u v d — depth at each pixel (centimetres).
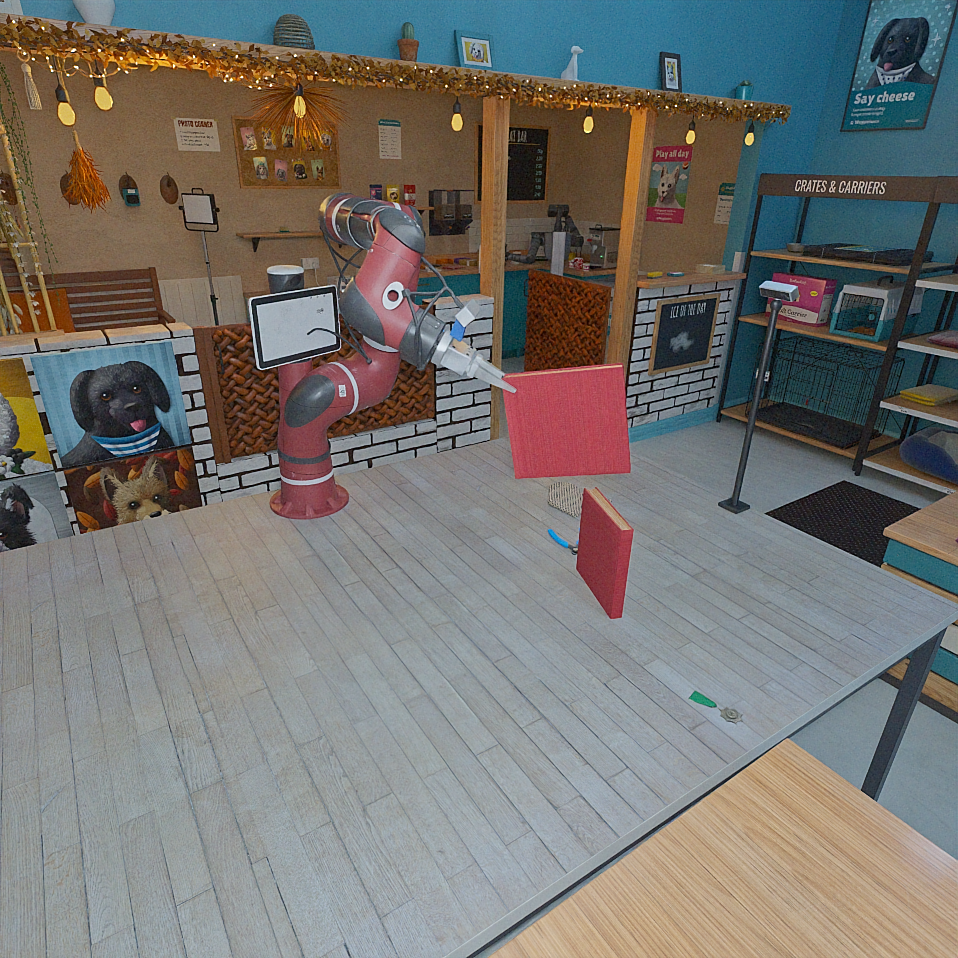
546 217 681.3
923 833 188.6
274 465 314.9
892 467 396.8
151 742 102.5
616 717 109.0
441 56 287.9
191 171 487.9
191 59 223.5
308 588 140.7
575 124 628.8
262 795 94.3
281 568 147.5
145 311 501.0
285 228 526.6
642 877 78.5
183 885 82.3
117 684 113.8
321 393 154.3
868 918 74.7
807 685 116.7
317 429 159.9
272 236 517.7
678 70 359.1
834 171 445.8
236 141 495.7
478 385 365.8
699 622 132.5
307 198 541.1
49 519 265.3
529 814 92.2
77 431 259.3
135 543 156.1
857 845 82.8
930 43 385.5
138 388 266.0
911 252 402.5
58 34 203.1
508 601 137.8
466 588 141.8
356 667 118.7
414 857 86.2
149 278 498.0
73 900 80.5
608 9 325.5
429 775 97.9
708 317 455.0
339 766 99.0
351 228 122.1
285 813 91.7
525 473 119.6
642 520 171.1
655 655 123.2
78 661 118.9
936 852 82.2
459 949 76.7
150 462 279.3
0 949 75.4
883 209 426.4
